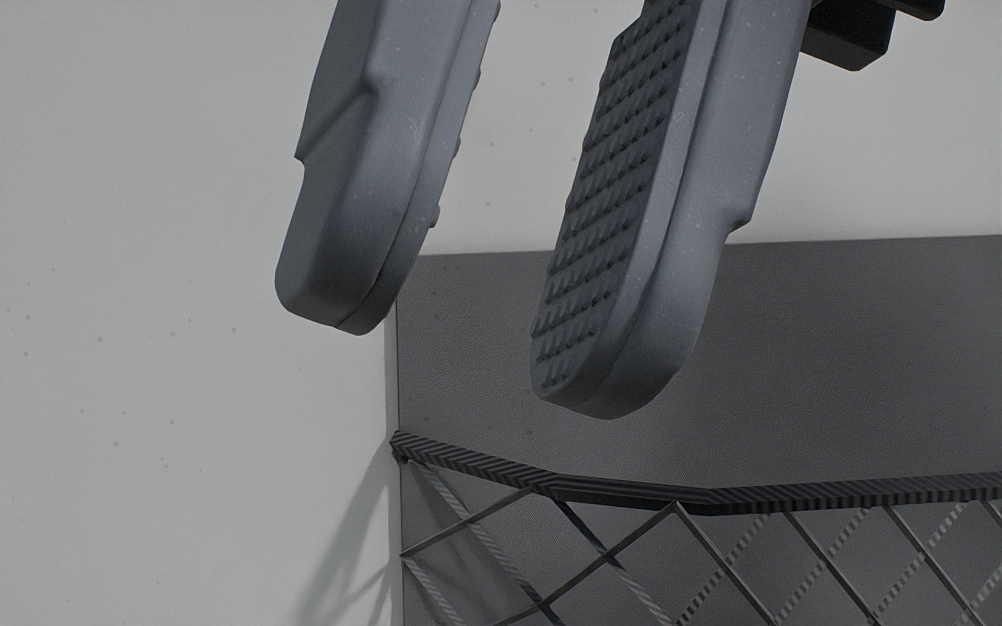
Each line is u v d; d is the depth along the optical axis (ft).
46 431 1.916
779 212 1.997
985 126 2.019
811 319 1.999
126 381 1.922
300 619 1.966
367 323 0.968
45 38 1.883
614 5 1.956
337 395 1.952
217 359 1.932
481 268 1.949
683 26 0.984
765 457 2.005
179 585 1.947
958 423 2.031
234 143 1.916
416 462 1.931
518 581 1.812
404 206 0.927
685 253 0.950
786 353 1.999
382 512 1.968
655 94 0.988
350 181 0.925
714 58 0.969
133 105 1.900
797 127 1.992
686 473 1.995
